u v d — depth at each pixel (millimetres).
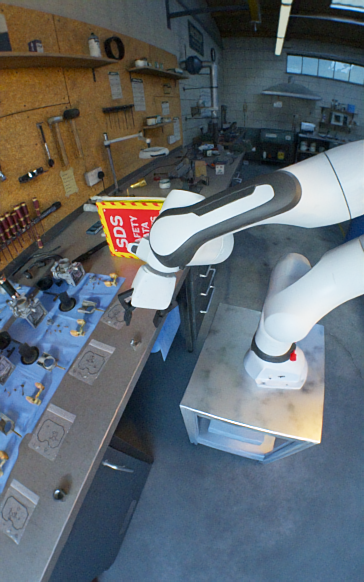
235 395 677
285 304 427
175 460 1131
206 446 1180
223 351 795
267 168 5000
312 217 286
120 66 1234
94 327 712
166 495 991
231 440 1070
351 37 2476
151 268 533
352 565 572
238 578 643
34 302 711
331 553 649
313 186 261
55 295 836
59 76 843
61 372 599
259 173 4669
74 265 843
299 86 3728
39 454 432
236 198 293
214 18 2787
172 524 876
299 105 4273
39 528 306
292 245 2540
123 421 1308
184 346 1688
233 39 3537
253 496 953
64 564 343
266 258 2382
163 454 1159
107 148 1365
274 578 617
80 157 1221
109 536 605
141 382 1499
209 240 335
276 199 268
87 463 426
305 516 827
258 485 992
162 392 1442
